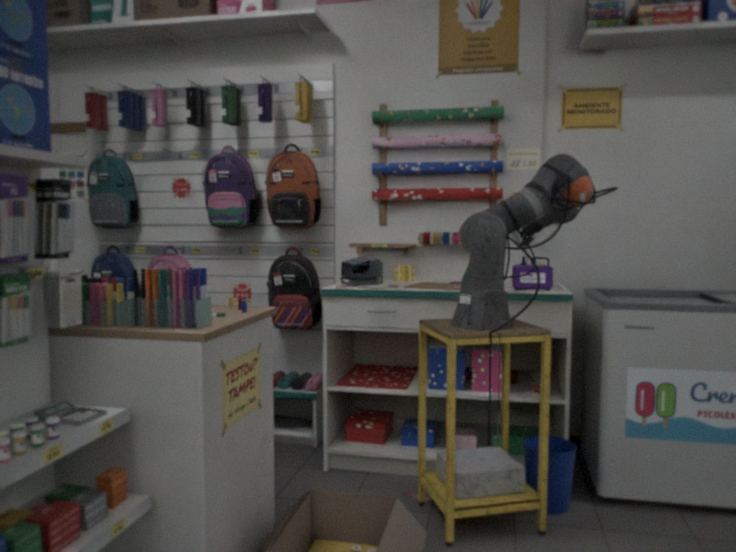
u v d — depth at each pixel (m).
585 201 2.412
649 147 3.103
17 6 1.514
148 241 3.713
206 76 3.541
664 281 3.140
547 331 2.301
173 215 3.656
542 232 3.205
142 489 1.776
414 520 2.127
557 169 2.393
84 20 3.429
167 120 3.614
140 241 3.724
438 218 3.353
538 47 3.173
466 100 3.270
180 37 3.512
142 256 3.721
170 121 3.610
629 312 2.533
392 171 3.310
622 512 2.563
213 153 3.566
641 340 2.532
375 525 2.172
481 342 2.246
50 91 3.783
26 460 1.356
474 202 3.306
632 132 3.114
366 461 2.985
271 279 3.351
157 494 1.767
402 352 3.436
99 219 3.526
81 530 1.542
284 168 3.268
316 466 3.050
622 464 2.589
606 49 3.022
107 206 3.492
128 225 3.579
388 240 3.420
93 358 1.774
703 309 2.473
